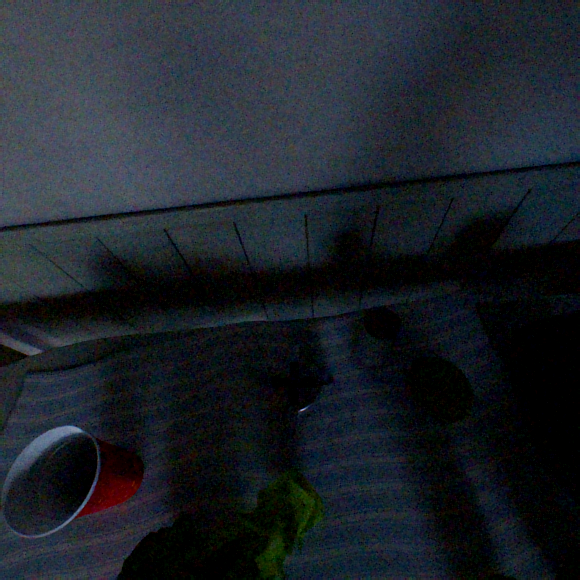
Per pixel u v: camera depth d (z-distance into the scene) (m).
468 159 0.362
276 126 0.315
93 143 0.318
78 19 0.235
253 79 0.277
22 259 0.457
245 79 0.277
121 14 0.234
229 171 0.356
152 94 0.282
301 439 0.353
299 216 0.416
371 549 0.298
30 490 0.272
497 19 0.250
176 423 0.375
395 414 0.358
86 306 0.581
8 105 0.283
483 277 0.574
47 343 0.722
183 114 0.299
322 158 0.349
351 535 0.304
